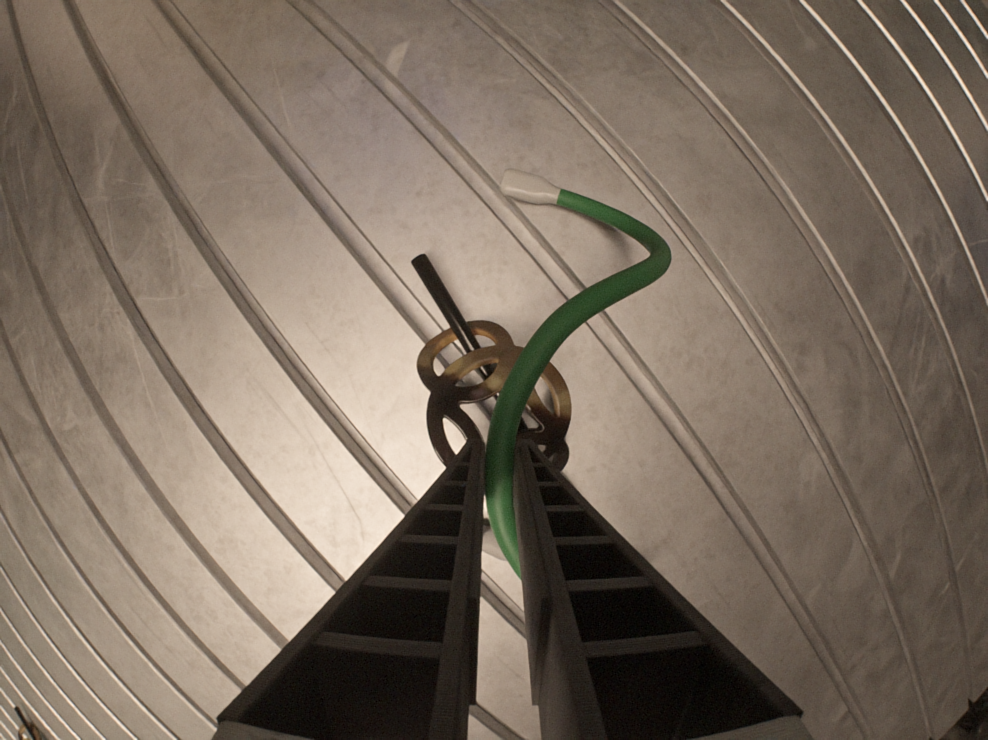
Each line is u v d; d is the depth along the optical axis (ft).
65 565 0.756
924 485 0.719
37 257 0.701
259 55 0.658
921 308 0.654
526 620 0.238
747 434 0.685
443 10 0.645
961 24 0.575
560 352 0.685
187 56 0.660
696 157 0.653
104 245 0.733
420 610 0.180
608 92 0.650
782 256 0.660
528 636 0.221
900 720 0.733
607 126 0.656
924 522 0.686
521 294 0.680
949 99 0.606
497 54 0.650
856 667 0.717
